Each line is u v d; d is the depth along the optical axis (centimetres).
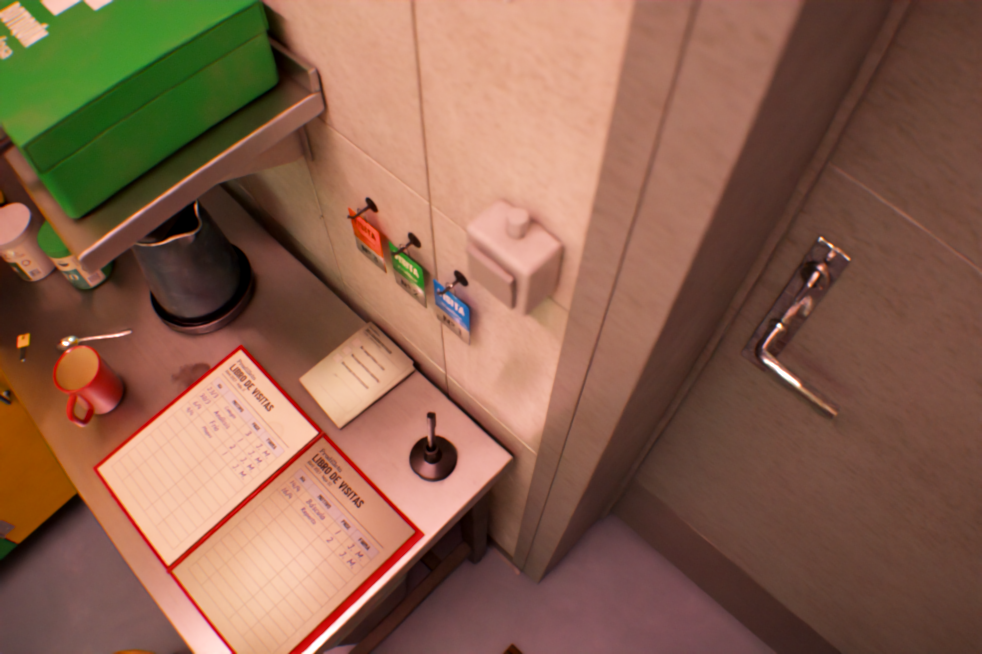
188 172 64.0
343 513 95.5
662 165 41.0
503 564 166.0
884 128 55.0
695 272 48.5
